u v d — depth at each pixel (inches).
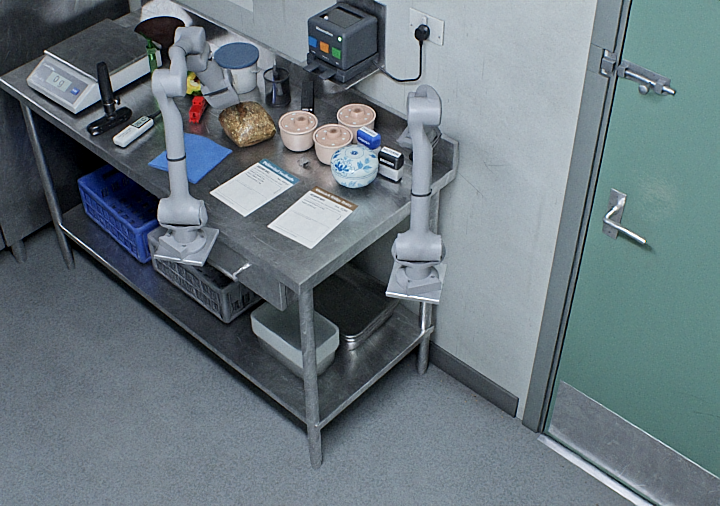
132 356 133.88
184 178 92.87
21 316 139.70
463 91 101.52
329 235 99.47
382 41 106.01
